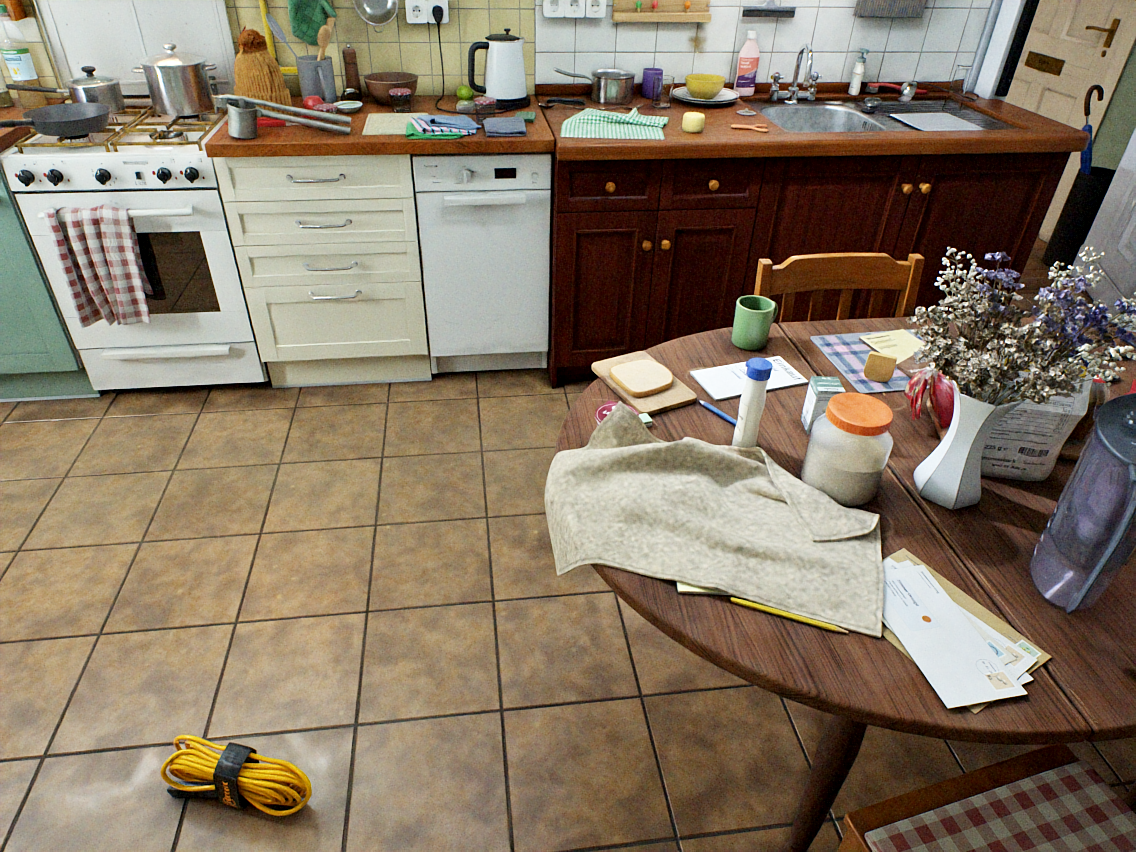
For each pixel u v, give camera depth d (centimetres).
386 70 273.3
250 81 238.5
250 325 262.3
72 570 206.5
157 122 246.0
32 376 268.2
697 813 155.3
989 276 111.5
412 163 244.6
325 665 182.9
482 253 256.9
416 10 260.9
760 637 99.3
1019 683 93.5
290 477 240.7
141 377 268.8
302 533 220.0
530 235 255.3
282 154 226.0
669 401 142.8
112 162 226.4
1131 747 169.4
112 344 259.5
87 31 252.4
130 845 147.9
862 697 92.1
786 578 106.6
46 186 227.4
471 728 170.0
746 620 101.6
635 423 126.0
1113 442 92.0
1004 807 110.5
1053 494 124.5
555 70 267.3
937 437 137.1
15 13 243.6
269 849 147.8
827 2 278.9
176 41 257.3
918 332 114.0
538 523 225.5
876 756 166.4
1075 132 253.2
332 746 165.8
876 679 94.3
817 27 283.5
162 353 260.8
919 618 101.7
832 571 107.7
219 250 245.5
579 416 140.2
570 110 264.5
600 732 169.8
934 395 136.8
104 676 179.2
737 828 152.9
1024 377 118.8
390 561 211.6
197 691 176.4
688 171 243.4
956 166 253.3
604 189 242.6
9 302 246.1
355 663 183.6
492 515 228.0
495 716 172.5
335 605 198.3
